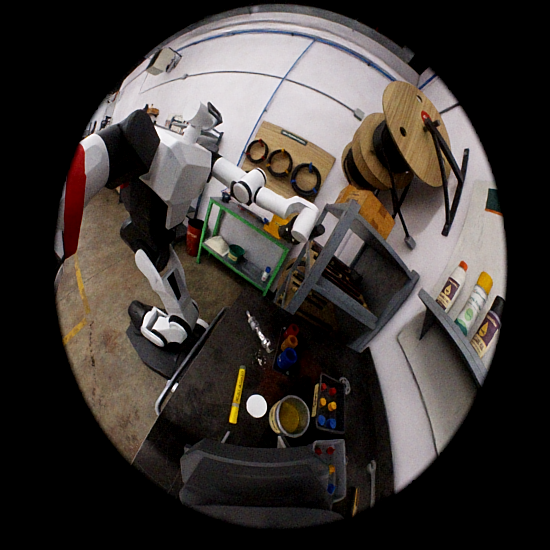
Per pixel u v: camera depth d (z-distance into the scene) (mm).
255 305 510
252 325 411
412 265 502
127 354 481
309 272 546
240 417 203
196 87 1034
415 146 286
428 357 231
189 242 1627
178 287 554
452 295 185
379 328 544
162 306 992
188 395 181
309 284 542
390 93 219
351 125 1058
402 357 356
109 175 70
